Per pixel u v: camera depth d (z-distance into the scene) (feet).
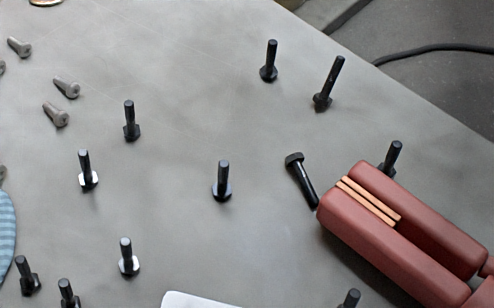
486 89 4.846
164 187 1.360
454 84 4.889
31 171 1.402
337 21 5.141
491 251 1.241
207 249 1.281
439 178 1.329
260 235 1.289
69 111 1.479
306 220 1.299
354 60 1.503
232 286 1.238
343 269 1.241
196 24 1.593
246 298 1.224
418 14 5.273
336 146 1.385
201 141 1.414
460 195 1.306
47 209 1.351
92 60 1.554
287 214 1.309
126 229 1.315
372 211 1.209
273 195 1.334
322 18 5.100
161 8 1.628
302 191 1.334
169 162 1.391
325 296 1.216
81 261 1.285
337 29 5.246
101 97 1.494
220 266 1.260
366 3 5.327
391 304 1.200
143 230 1.311
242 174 1.364
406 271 1.146
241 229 1.298
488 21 5.187
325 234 1.281
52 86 1.521
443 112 1.412
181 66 1.527
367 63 1.496
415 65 5.006
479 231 1.263
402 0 5.364
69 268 1.279
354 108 1.433
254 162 1.377
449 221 1.179
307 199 1.312
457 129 1.387
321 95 1.423
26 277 1.219
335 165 1.361
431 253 1.201
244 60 1.524
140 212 1.333
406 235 1.225
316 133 1.405
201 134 1.423
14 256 1.300
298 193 1.332
